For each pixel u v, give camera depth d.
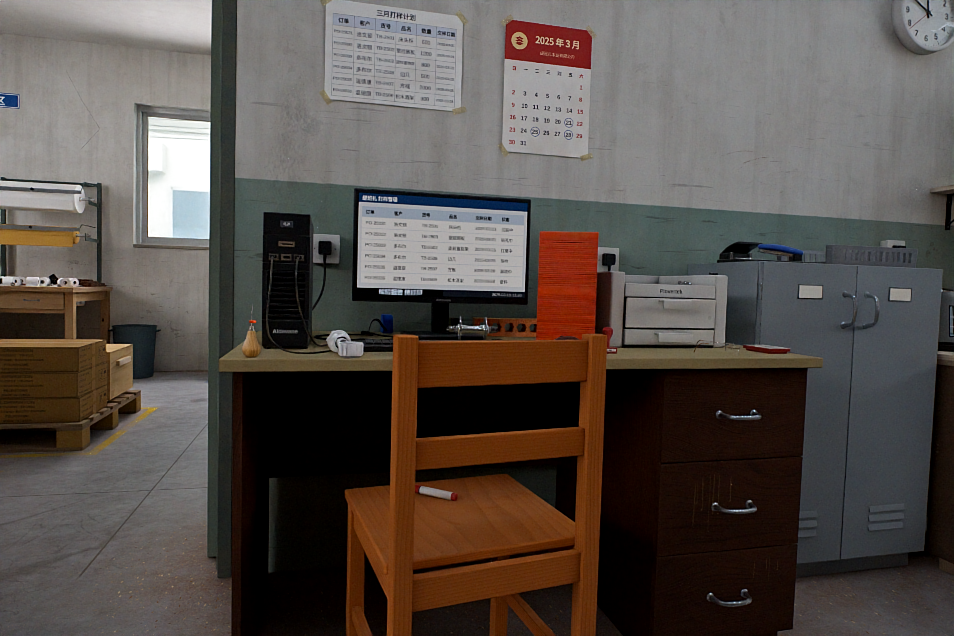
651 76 2.059
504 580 1.041
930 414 1.942
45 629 1.515
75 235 5.143
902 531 1.939
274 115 1.776
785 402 1.476
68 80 5.374
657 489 1.413
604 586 1.668
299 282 1.326
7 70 5.258
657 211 2.091
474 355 0.998
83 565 1.857
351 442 1.818
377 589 1.767
